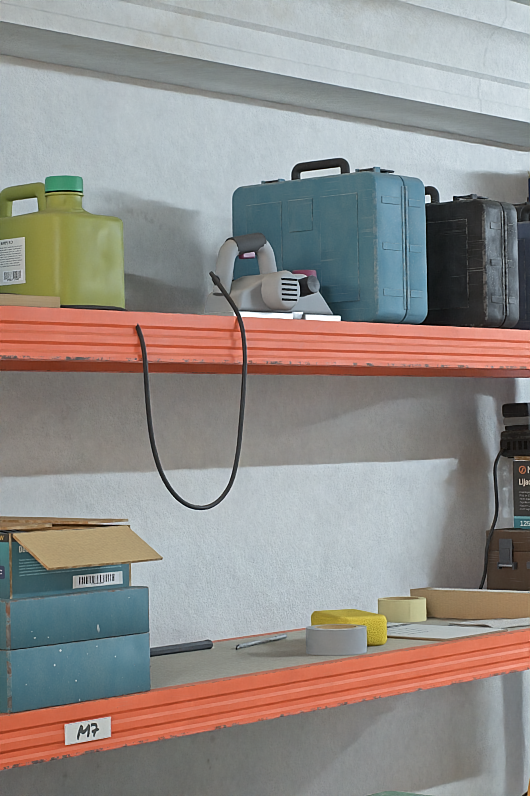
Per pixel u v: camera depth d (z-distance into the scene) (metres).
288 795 4.289
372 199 3.736
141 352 3.223
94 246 3.211
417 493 4.676
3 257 3.239
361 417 4.519
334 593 4.428
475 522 4.856
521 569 4.616
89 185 3.877
